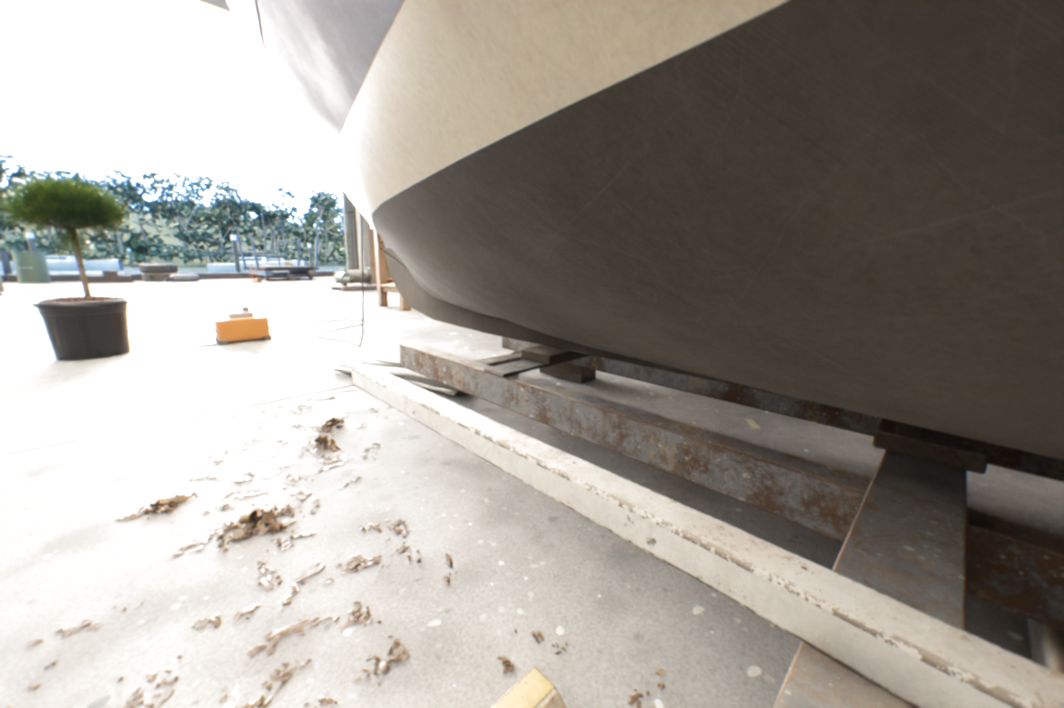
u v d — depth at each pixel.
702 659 0.467
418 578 0.584
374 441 1.031
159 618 0.521
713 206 0.150
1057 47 0.075
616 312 0.305
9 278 7.887
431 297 1.647
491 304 0.549
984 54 0.080
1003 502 0.784
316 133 0.395
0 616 0.525
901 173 0.106
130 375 1.612
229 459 0.931
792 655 0.474
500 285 0.409
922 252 0.123
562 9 0.122
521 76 0.153
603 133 0.151
